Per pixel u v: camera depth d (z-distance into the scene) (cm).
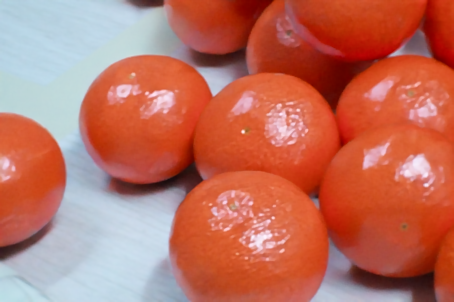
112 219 50.1
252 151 46.1
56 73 60.5
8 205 46.0
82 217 50.4
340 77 52.1
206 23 57.0
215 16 56.7
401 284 45.1
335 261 46.6
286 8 49.2
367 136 43.6
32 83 59.9
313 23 47.8
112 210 50.6
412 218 42.1
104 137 49.1
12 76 60.6
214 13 56.7
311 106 47.0
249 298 41.1
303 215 42.1
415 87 47.0
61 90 59.0
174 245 42.6
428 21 49.1
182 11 57.4
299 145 46.2
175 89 49.2
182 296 45.7
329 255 46.9
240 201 41.8
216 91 57.7
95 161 50.4
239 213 41.5
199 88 50.1
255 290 40.9
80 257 48.2
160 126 48.7
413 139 42.8
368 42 47.7
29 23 65.2
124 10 65.5
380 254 43.0
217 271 41.0
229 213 41.6
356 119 47.4
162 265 47.3
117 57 61.2
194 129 49.4
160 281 46.6
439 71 47.9
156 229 49.3
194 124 49.4
